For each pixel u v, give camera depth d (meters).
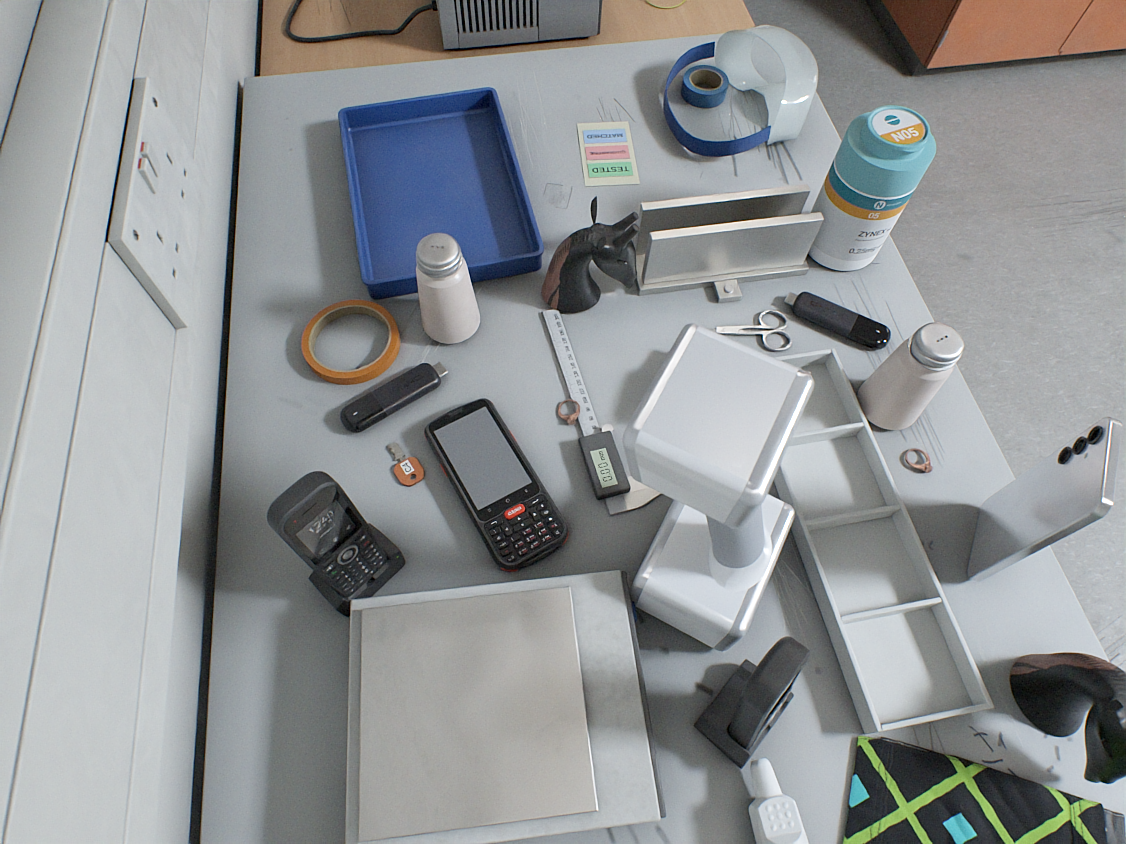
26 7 0.448
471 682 0.500
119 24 0.465
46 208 0.378
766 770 0.500
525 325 0.708
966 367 1.771
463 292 0.642
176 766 0.500
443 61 0.900
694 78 0.875
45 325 0.342
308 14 1.024
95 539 0.355
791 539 0.606
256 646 0.558
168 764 0.489
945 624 0.560
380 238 0.755
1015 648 0.566
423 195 0.786
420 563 0.592
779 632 0.569
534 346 0.696
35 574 0.307
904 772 0.518
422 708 0.491
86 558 0.345
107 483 0.373
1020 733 0.536
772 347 0.695
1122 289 1.896
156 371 0.447
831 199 0.689
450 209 0.777
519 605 0.526
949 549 0.604
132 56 0.478
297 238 0.758
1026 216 2.016
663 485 0.395
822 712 0.541
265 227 0.764
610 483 0.614
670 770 0.521
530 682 0.500
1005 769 0.525
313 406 0.661
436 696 0.495
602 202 0.789
